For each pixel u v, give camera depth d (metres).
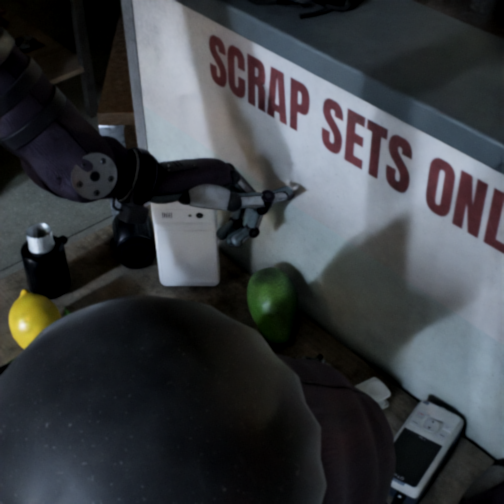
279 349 1.105
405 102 0.814
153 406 0.210
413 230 0.917
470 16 2.496
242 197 0.994
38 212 2.550
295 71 0.951
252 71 1.010
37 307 1.072
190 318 0.236
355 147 0.930
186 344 0.224
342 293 1.071
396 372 1.056
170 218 1.112
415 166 0.872
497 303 0.868
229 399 0.218
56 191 0.859
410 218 0.912
